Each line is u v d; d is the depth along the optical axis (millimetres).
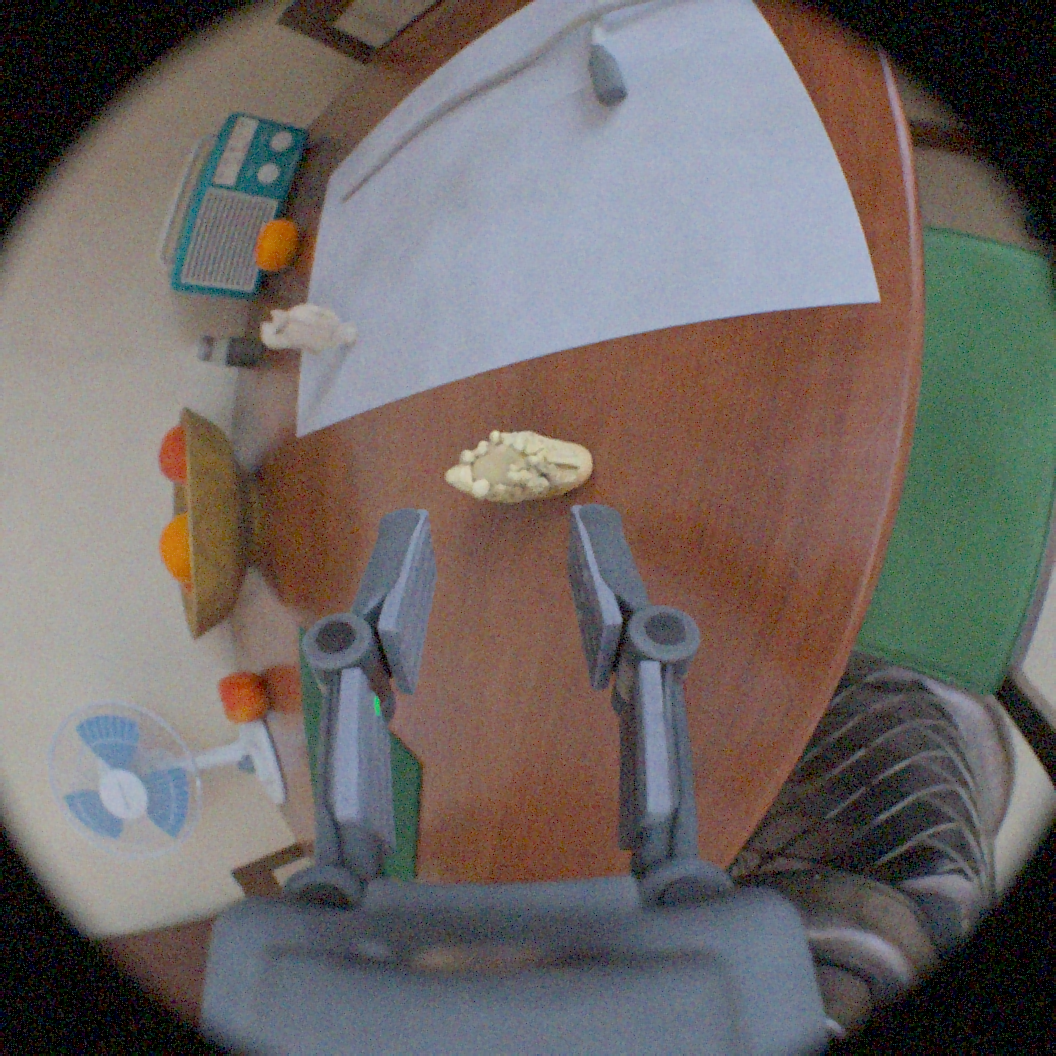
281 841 887
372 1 377
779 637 121
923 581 279
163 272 448
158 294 457
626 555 106
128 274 406
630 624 87
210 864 728
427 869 280
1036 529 200
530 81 166
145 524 550
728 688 133
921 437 277
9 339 287
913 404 90
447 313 218
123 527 521
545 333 175
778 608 122
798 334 110
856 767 504
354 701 72
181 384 537
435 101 226
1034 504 201
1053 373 171
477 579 212
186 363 532
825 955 204
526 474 146
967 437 244
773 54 85
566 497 174
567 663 178
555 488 162
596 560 104
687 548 142
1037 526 200
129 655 560
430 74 232
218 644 695
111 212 339
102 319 402
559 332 170
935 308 242
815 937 219
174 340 504
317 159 394
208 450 390
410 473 245
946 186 409
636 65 125
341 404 305
